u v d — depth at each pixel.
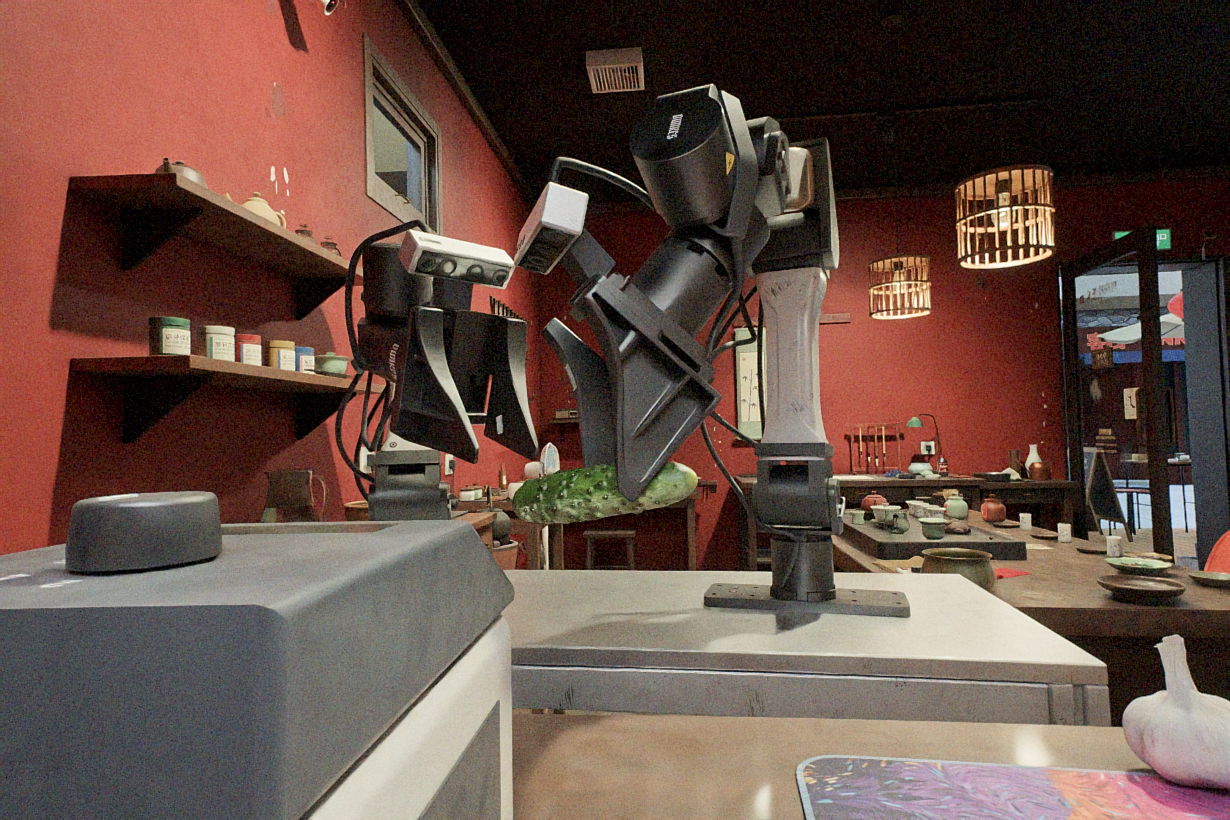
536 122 3.745
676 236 0.458
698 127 0.401
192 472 1.452
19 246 1.097
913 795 0.375
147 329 1.343
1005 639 0.604
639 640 0.617
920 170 4.595
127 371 1.196
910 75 3.362
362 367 0.617
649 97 3.497
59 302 1.160
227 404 1.566
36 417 1.115
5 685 0.135
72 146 1.197
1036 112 3.810
